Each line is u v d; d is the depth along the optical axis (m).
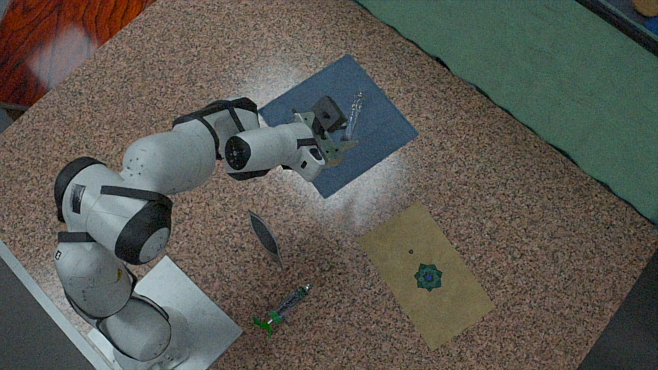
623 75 1.288
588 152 1.580
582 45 1.310
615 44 1.231
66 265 0.884
